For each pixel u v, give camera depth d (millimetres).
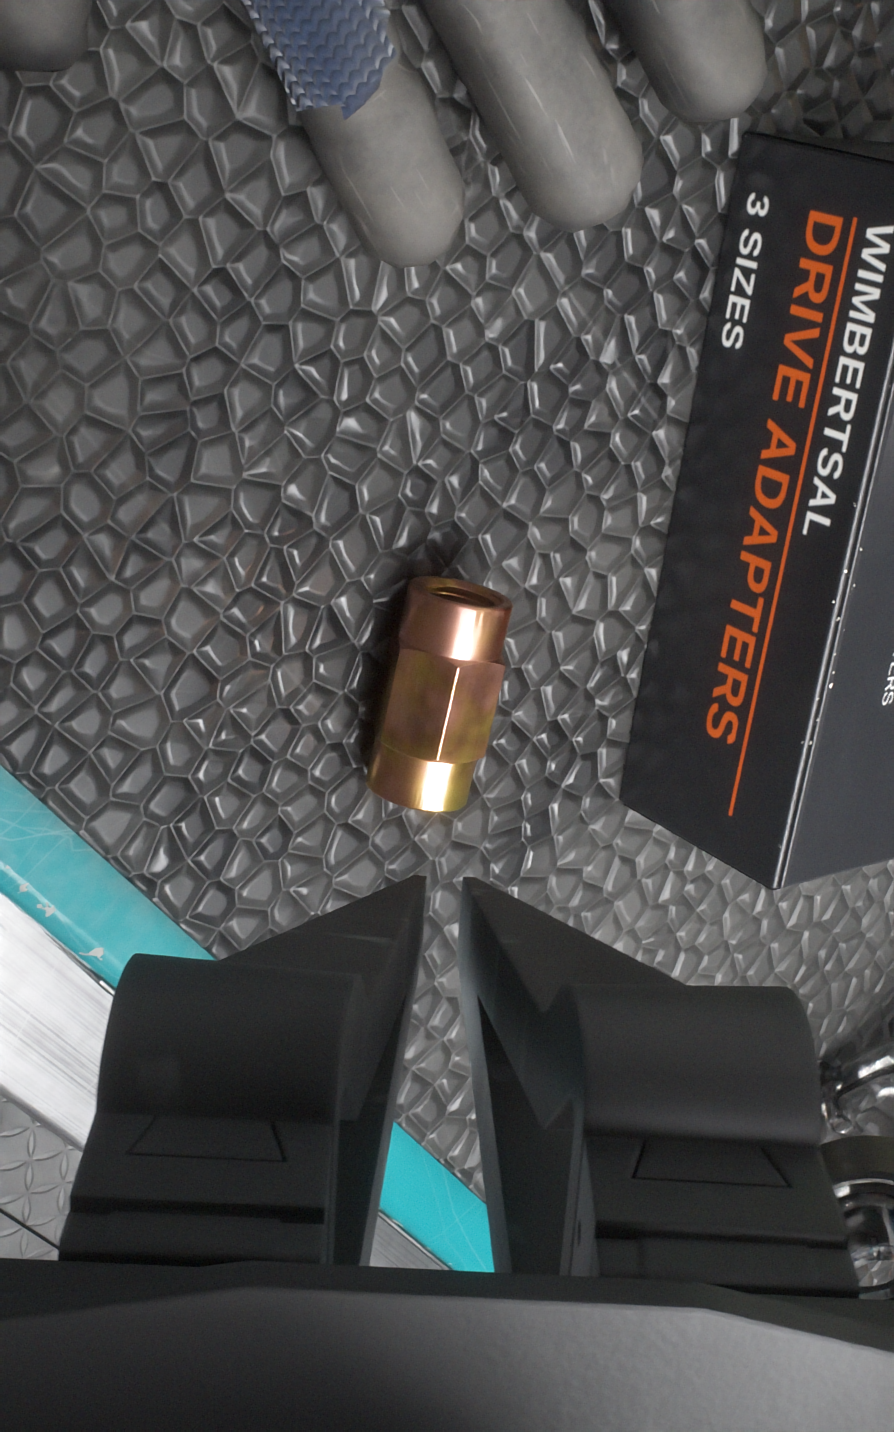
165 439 277
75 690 283
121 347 268
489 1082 210
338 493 300
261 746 309
